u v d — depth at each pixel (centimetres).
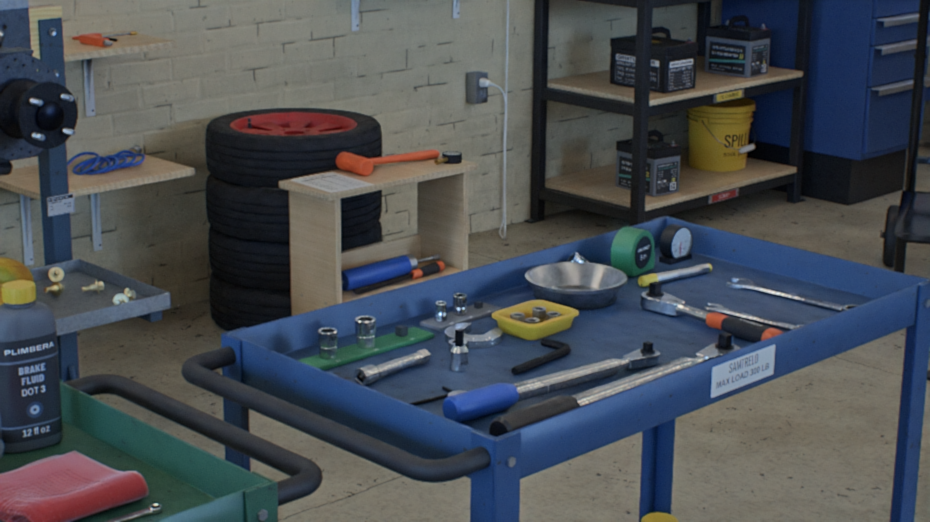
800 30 617.6
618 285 244.3
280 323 223.3
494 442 183.5
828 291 254.3
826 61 625.4
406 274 467.0
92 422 195.7
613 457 396.4
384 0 537.9
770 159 653.3
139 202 488.3
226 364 215.4
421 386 213.2
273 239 464.8
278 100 516.3
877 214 619.8
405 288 238.2
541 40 586.6
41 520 169.4
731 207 627.9
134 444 189.8
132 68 477.3
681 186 599.2
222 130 469.9
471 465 182.5
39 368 189.6
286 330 224.3
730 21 605.8
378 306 235.2
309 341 227.6
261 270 469.7
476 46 570.9
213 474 179.2
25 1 378.0
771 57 642.8
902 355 468.4
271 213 462.4
